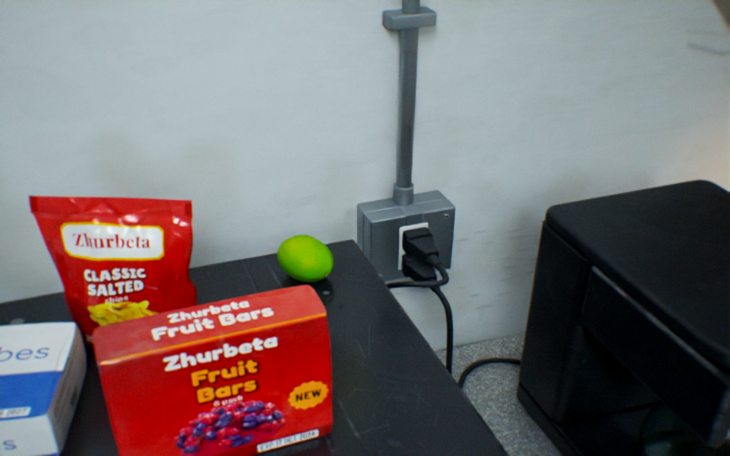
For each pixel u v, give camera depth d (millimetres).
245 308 572
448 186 1002
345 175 940
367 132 917
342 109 889
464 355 1124
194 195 888
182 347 536
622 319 782
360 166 940
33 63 755
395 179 968
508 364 1109
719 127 1099
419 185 986
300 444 628
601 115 1019
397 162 935
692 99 1054
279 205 933
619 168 1082
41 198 655
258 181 905
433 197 980
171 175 865
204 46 797
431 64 894
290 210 943
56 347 652
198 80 815
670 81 1024
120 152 831
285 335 560
